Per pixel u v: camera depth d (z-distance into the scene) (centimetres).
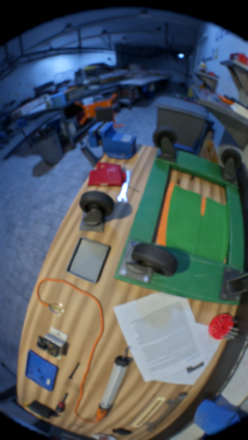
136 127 230.6
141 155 59.4
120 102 265.1
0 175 197.7
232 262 35.3
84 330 32.0
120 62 536.6
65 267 39.8
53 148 163.8
